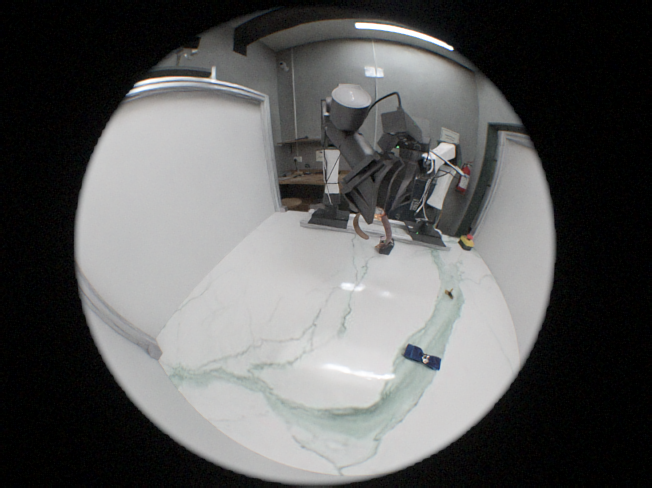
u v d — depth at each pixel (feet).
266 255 1.736
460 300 0.957
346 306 1.142
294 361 0.785
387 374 0.642
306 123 4.749
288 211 2.836
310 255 1.709
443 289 1.122
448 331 0.758
